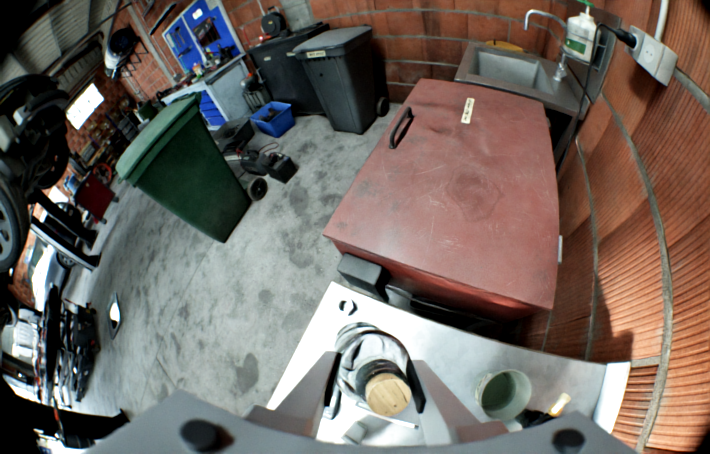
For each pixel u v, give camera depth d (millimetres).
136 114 4298
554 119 879
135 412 848
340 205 476
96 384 935
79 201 1926
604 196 427
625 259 291
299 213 1662
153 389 1011
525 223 377
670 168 161
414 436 248
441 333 333
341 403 296
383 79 2007
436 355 315
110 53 1732
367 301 384
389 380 65
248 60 2301
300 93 2119
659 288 163
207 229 1433
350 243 425
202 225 1381
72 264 2324
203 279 1511
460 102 608
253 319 1283
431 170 483
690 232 105
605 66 352
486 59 983
